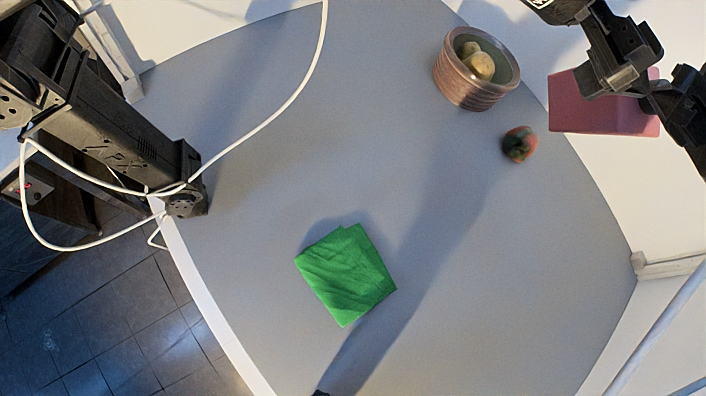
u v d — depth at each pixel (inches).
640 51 3.49
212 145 19.41
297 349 16.06
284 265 17.60
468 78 20.19
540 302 19.03
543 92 25.18
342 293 17.16
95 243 11.59
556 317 18.79
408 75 23.98
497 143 23.11
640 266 20.64
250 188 18.84
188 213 16.34
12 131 19.28
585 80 5.28
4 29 3.43
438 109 23.21
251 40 23.03
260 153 19.71
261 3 22.30
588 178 24.06
